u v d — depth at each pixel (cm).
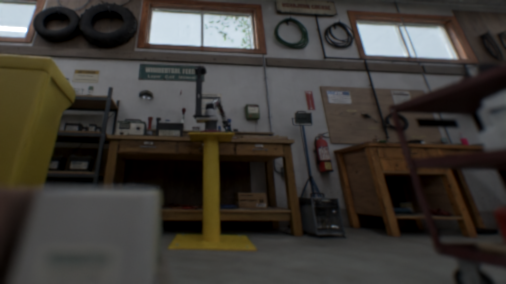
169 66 342.6
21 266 42.7
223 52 358.5
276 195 285.8
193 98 326.6
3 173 138.0
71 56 335.0
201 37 377.6
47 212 46.3
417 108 123.4
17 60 166.7
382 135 322.9
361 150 271.0
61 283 41.9
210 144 210.4
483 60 385.7
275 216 222.1
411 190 282.7
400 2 424.1
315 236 217.1
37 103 159.0
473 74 98.6
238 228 256.9
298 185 292.0
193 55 348.4
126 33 336.2
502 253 90.2
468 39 400.8
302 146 311.3
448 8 427.2
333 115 329.3
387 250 170.5
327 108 332.8
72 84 322.2
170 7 392.7
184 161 292.9
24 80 161.6
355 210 275.1
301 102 335.6
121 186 267.3
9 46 333.4
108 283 42.2
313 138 316.5
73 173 235.9
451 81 367.1
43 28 333.6
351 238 210.8
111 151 232.1
